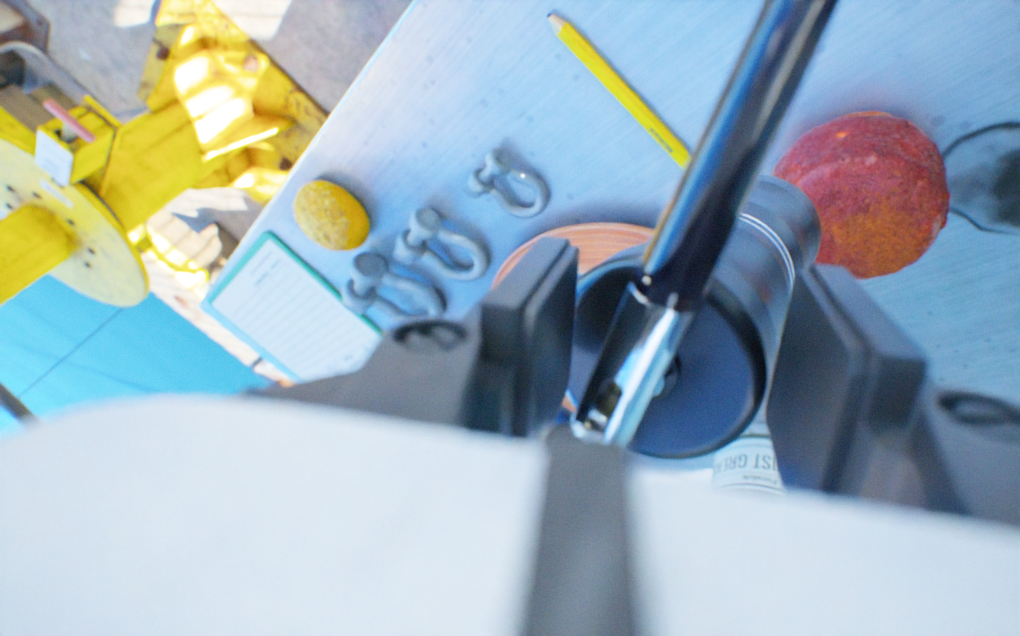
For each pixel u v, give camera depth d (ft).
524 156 1.441
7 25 5.667
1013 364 1.349
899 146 0.991
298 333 2.409
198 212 7.113
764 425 1.790
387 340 0.223
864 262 1.091
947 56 0.989
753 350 0.342
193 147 4.955
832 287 0.277
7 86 6.060
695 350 0.359
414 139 1.525
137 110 5.918
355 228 1.736
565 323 0.333
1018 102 0.998
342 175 1.711
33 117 6.112
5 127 5.911
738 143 0.233
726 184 0.241
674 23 1.109
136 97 6.073
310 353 2.490
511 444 0.262
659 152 1.305
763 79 0.221
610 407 0.311
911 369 0.206
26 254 3.998
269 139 5.702
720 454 1.833
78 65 6.050
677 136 1.264
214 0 4.886
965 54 0.978
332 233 1.729
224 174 5.731
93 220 4.009
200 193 6.831
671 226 0.259
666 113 1.237
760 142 0.232
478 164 1.508
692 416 0.376
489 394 0.230
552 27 1.172
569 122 1.333
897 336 0.224
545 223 1.564
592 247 1.482
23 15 5.780
